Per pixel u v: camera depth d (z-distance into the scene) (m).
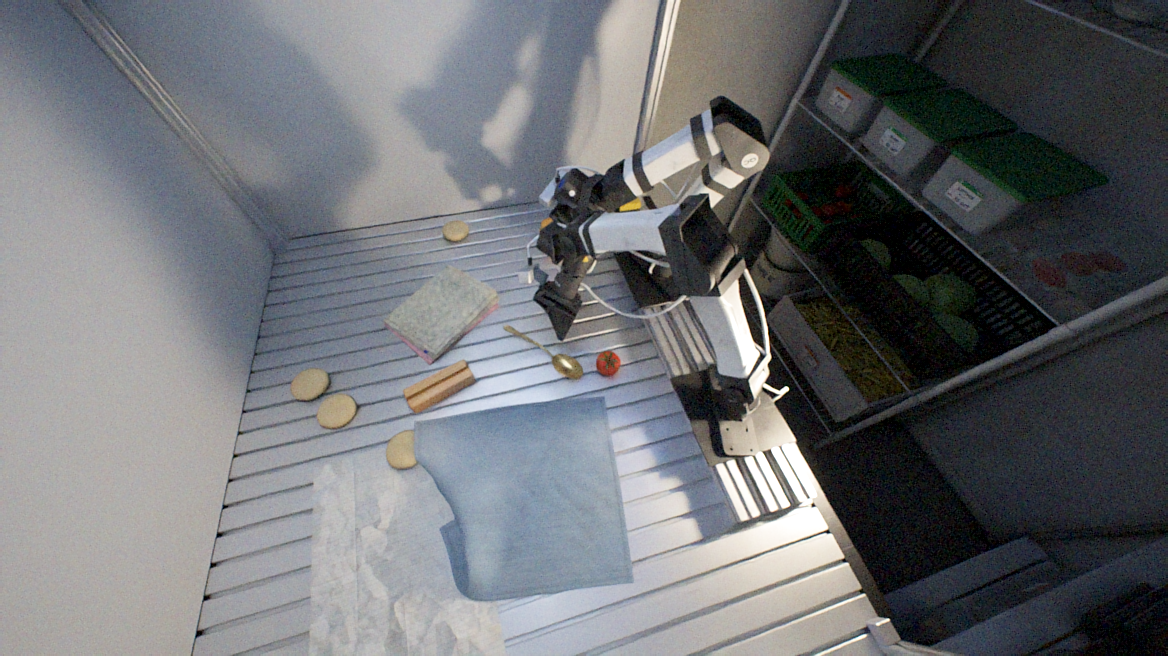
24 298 0.474
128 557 0.528
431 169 1.017
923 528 1.474
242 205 0.934
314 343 0.902
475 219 1.142
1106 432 1.112
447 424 0.794
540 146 1.045
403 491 0.723
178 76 0.727
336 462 0.748
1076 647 0.826
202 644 0.593
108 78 0.653
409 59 0.802
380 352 0.885
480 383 0.850
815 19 1.160
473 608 0.629
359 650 0.595
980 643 0.825
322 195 0.997
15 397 0.446
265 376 0.843
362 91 0.827
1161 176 0.929
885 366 1.553
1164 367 0.988
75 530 0.476
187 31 0.680
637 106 1.023
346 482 0.728
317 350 0.883
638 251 1.013
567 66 0.895
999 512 1.421
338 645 0.598
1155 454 1.034
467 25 0.780
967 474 1.498
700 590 0.653
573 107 0.979
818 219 1.361
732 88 1.272
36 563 0.434
